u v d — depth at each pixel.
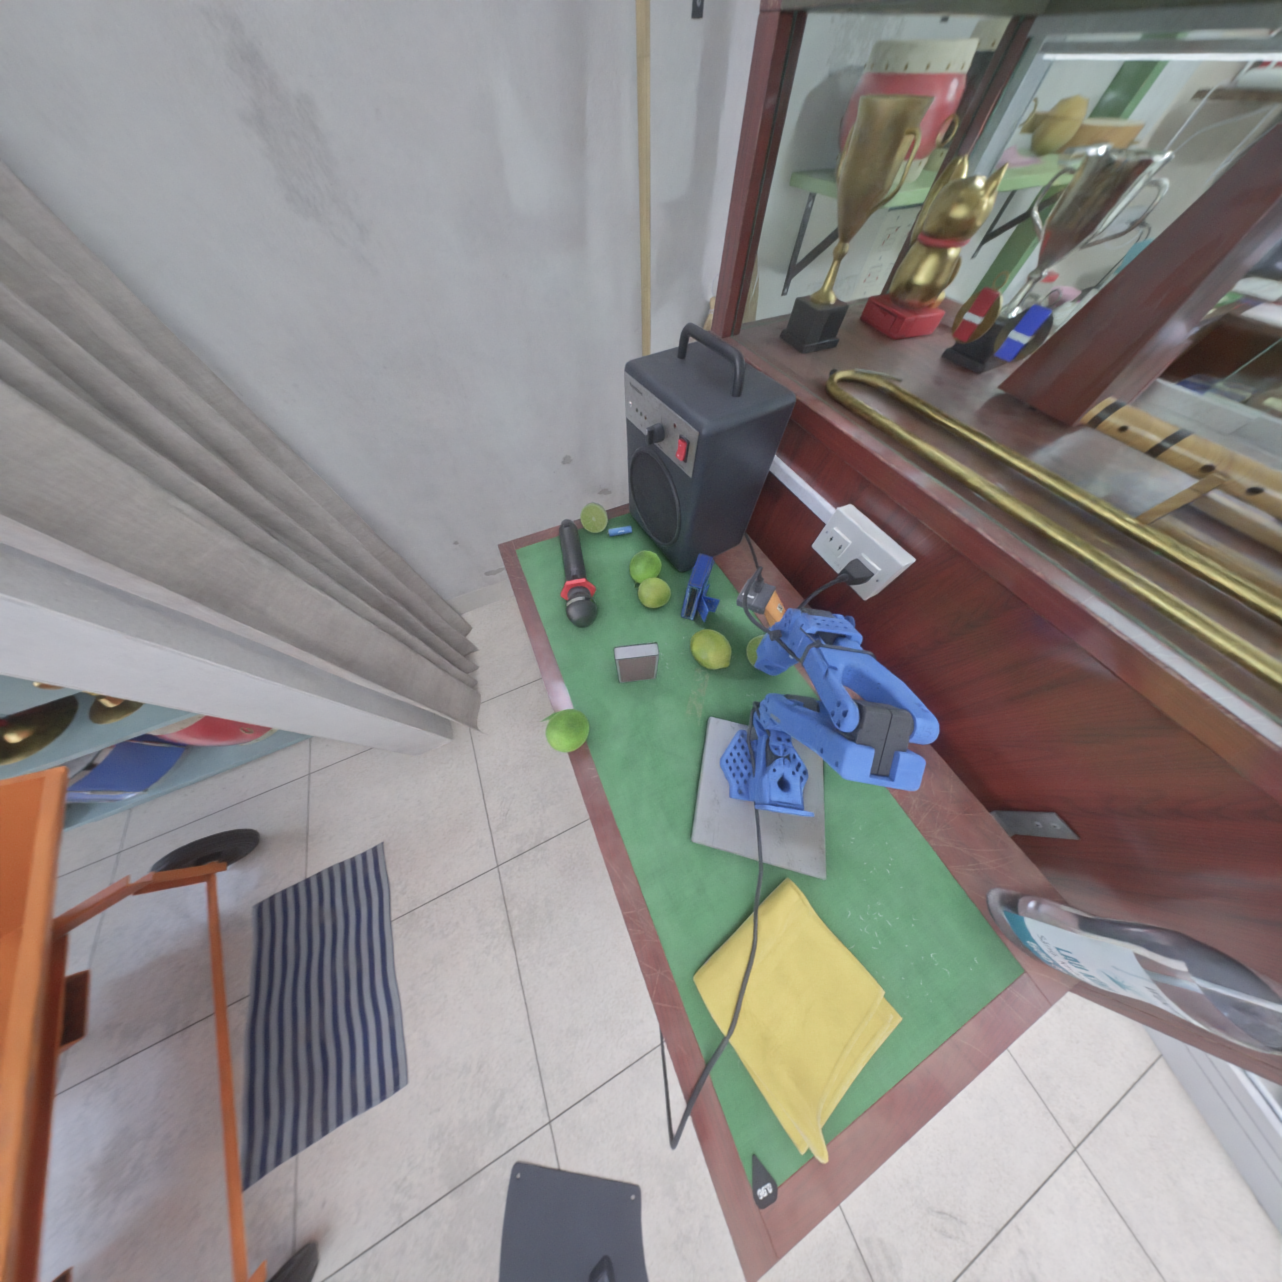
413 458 0.924
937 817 0.398
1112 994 0.385
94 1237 0.720
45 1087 0.663
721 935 0.346
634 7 0.535
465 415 0.894
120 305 0.479
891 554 0.398
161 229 0.518
